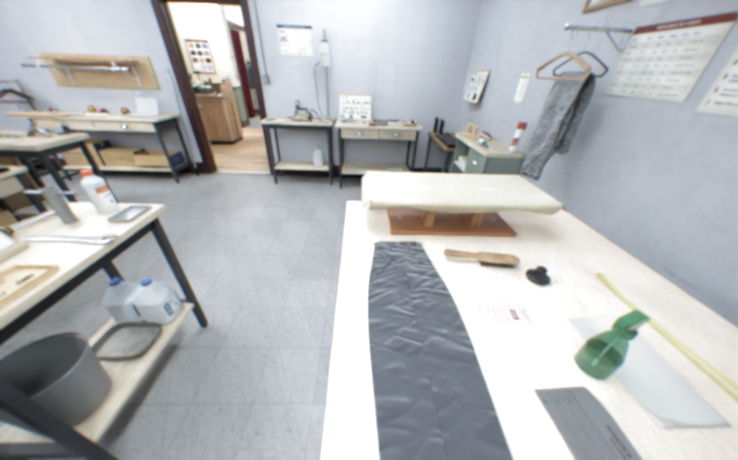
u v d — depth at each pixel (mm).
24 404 731
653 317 702
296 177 3903
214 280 1976
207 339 1550
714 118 979
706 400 522
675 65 1100
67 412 924
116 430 1152
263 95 3369
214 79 6269
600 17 1455
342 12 2927
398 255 866
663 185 1139
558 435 463
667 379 556
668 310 726
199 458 1080
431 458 421
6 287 735
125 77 3219
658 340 640
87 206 1166
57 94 3322
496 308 709
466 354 581
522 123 1975
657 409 504
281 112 3490
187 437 1139
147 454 1085
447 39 3083
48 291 758
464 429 457
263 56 3125
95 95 3337
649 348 620
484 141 2233
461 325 649
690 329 672
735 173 922
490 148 2198
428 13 2947
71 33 2985
